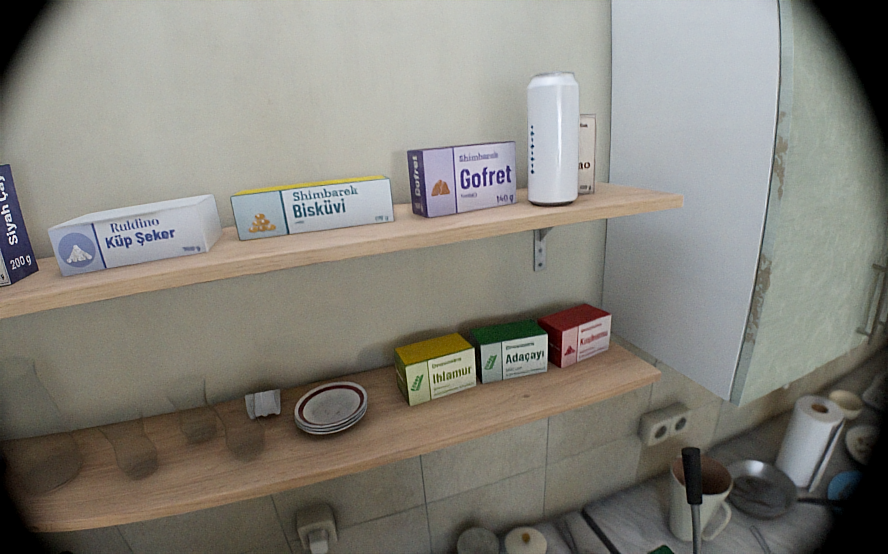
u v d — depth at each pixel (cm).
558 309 82.6
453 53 61.6
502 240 74.0
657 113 62.7
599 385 63.6
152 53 49.7
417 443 55.0
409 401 62.3
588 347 70.7
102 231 41.2
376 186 50.7
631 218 73.0
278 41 54.1
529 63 65.5
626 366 67.8
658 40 59.0
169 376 63.4
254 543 78.2
